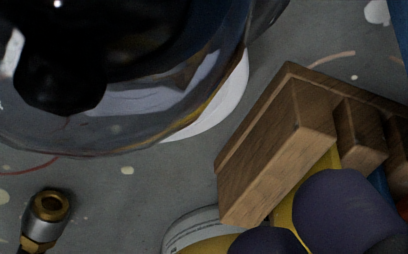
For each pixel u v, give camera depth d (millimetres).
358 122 336
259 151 337
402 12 256
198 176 404
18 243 438
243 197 349
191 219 434
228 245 416
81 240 448
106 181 392
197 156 386
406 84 360
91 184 393
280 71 329
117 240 457
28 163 365
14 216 409
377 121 347
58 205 391
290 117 313
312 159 328
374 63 341
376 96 360
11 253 448
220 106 304
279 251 99
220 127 366
